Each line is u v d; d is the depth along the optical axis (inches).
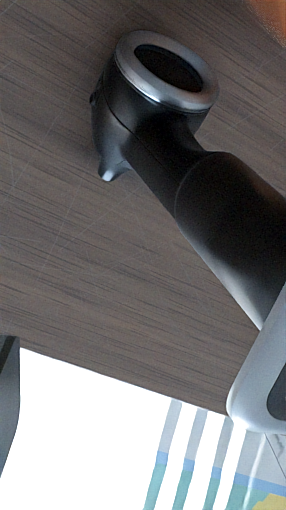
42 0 12.22
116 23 12.80
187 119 11.94
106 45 12.94
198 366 17.46
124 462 59.69
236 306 16.90
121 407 56.58
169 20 13.07
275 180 15.50
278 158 15.25
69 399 54.53
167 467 61.25
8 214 13.96
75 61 12.91
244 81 14.13
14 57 12.54
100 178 14.19
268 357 7.34
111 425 57.19
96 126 12.54
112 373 16.73
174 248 15.55
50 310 15.35
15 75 12.70
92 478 59.45
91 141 13.75
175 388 17.59
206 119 14.28
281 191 15.69
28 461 56.33
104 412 56.28
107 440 57.86
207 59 13.66
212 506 65.67
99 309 15.73
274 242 8.14
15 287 14.81
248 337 17.51
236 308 16.93
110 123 12.16
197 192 9.65
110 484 60.46
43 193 13.97
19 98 12.92
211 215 9.22
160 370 17.15
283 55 14.11
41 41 12.55
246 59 13.91
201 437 61.08
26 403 53.44
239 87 14.16
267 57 14.03
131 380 17.02
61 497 59.41
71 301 15.40
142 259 15.44
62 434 56.05
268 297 7.89
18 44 12.46
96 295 15.52
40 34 12.49
